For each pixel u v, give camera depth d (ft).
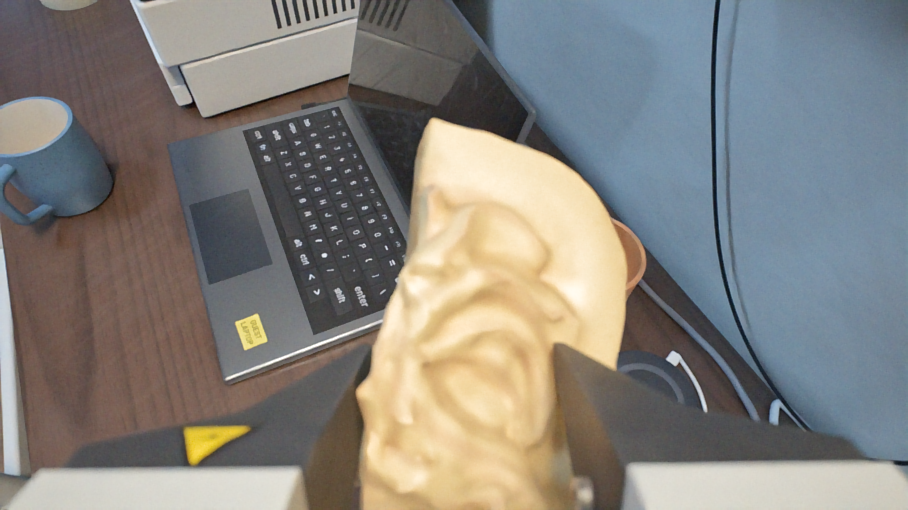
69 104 2.092
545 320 0.446
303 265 1.693
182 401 1.480
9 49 2.252
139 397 1.479
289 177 1.890
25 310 1.602
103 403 1.464
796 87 1.254
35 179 1.617
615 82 1.786
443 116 1.483
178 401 1.479
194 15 1.765
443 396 0.417
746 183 1.480
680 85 1.552
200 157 1.923
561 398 0.419
